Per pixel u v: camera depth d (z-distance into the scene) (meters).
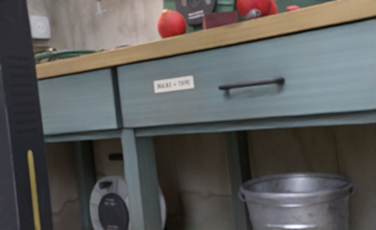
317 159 1.492
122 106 1.149
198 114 1.022
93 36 2.020
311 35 0.865
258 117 0.939
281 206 1.111
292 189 1.371
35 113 0.603
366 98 0.819
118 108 1.176
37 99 0.610
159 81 1.076
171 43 1.039
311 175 1.362
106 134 1.227
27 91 0.593
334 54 0.844
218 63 0.982
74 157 2.051
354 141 1.423
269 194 1.133
